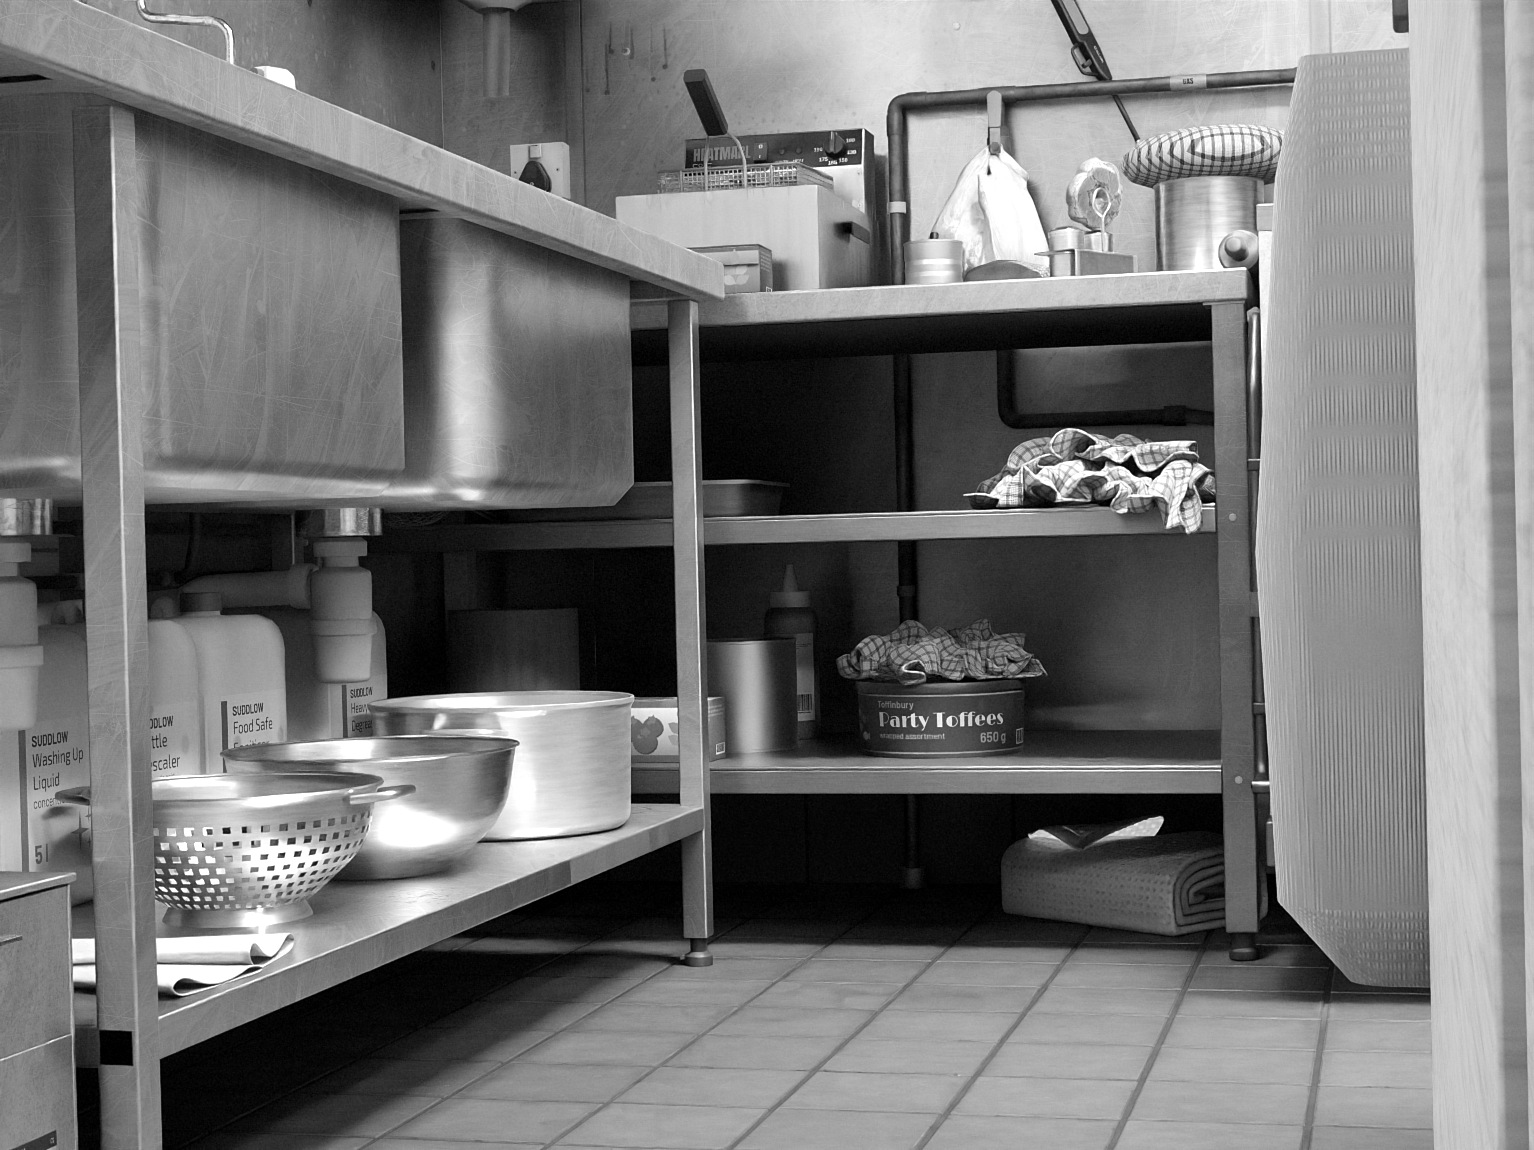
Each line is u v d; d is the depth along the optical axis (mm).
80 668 2277
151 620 2583
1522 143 232
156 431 1787
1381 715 878
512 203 2331
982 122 3686
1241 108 3591
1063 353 3661
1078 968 2954
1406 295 882
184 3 3066
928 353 3711
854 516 3082
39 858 2195
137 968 1667
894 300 3060
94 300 1664
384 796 2114
